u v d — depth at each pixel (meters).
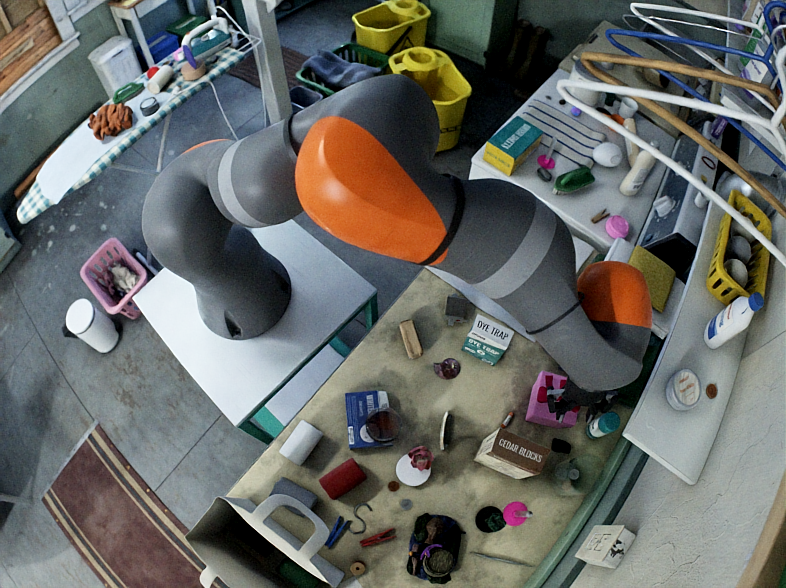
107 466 1.727
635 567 0.496
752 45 0.593
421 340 1.047
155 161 2.524
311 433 0.905
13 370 1.920
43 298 2.118
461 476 0.911
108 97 2.738
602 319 0.531
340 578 0.744
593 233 1.159
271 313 1.027
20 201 2.404
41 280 2.171
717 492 0.431
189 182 0.687
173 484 1.715
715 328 0.568
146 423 1.832
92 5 2.060
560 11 2.431
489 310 1.075
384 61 2.530
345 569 0.824
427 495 0.895
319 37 3.061
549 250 0.485
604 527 0.633
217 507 0.746
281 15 3.200
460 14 2.552
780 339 0.472
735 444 0.459
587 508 0.812
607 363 0.510
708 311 0.621
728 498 0.396
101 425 1.817
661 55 1.594
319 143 0.425
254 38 1.802
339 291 1.090
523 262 0.485
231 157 0.569
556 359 0.550
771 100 0.267
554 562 0.763
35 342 1.998
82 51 2.269
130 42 2.296
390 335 1.053
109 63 2.266
